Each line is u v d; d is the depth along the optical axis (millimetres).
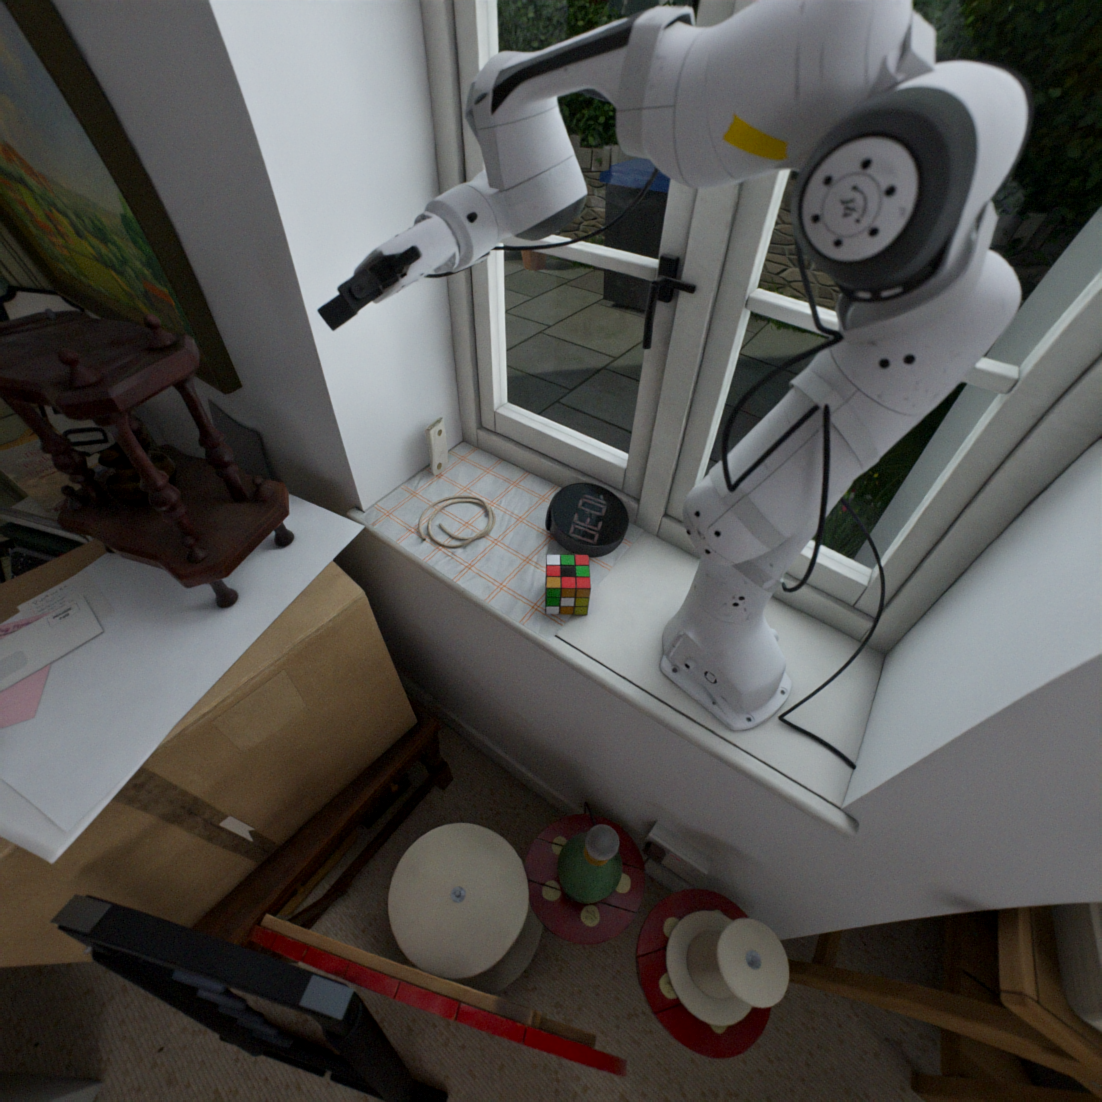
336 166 652
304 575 845
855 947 1220
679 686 781
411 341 928
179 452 896
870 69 306
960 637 573
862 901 769
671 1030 884
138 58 609
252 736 776
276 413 1024
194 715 667
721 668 721
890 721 654
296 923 1049
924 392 376
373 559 1165
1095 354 469
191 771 707
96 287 1265
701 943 911
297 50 556
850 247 305
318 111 601
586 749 1072
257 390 1018
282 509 804
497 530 999
